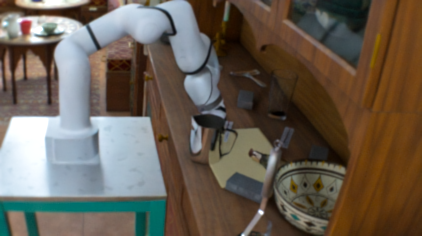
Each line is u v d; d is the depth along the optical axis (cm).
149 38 101.9
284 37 87.3
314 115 137.6
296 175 101.6
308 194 101.2
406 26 55.0
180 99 144.6
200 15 203.6
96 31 108.6
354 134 66.0
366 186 68.0
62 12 394.7
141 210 100.9
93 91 349.0
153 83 190.4
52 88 345.7
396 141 64.8
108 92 314.0
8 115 295.8
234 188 100.5
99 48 111.5
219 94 120.3
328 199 100.2
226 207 96.0
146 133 124.8
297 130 134.1
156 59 177.2
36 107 312.2
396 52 56.7
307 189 101.9
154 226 104.0
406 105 61.7
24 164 102.8
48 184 97.2
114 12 109.4
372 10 56.5
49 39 291.6
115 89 314.1
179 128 126.6
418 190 72.2
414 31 55.7
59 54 100.9
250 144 122.8
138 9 104.7
